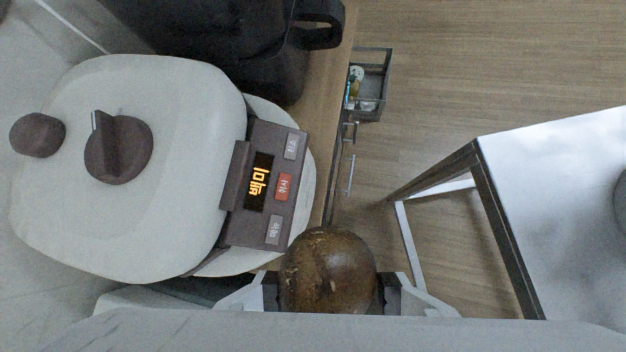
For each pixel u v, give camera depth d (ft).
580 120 1.126
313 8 1.206
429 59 4.256
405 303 0.370
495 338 0.236
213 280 1.805
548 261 1.028
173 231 0.685
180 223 0.694
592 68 3.717
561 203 1.066
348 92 2.222
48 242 0.746
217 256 0.908
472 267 3.426
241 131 0.875
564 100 3.690
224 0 0.824
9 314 1.123
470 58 4.119
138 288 1.415
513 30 4.087
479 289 3.351
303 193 1.004
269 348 0.235
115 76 0.833
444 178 1.653
